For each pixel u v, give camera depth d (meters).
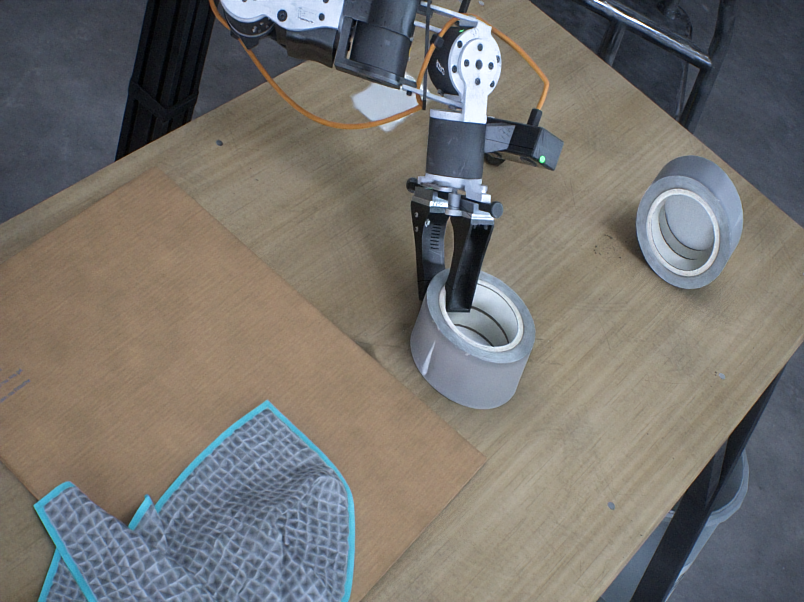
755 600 2.797
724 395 1.593
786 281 1.782
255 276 1.455
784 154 3.966
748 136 3.959
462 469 1.379
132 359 1.326
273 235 1.511
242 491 1.261
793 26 4.526
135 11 3.370
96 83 3.147
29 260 1.361
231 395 1.340
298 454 1.317
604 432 1.487
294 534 1.255
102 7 3.338
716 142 3.875
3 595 1.119
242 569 1.192
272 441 1.317
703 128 3.899
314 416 1.358
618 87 1.944
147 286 1.394
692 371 1.601
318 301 1.469
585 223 1.713
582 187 1.760
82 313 1.341
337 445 1.344
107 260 1.398
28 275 1.348
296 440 1.327
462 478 1.371
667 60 3.417
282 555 1.211
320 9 1.418
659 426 1.522
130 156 1.516
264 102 1.655
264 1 1.416
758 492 3.009
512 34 1.939
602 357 1.564
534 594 1.313
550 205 1.713
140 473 1.243
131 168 1.504
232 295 1.426
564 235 1.683
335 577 1.240
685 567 2.333
